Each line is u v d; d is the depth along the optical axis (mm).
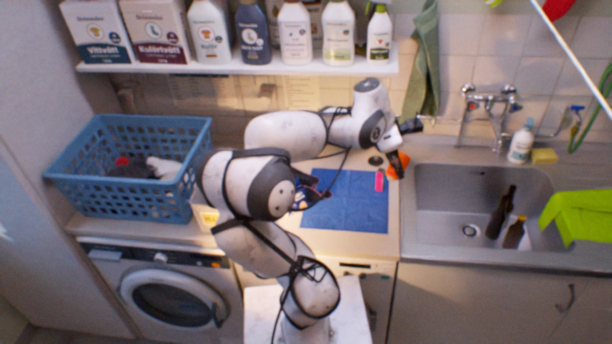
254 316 1296
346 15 1238
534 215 1676
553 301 1432
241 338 1943
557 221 1474
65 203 1528
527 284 1387
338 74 1343
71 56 1514
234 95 1753
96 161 1622
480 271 1374
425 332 1695
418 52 1416
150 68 1428
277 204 719
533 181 1655
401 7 1415
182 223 1489
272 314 1298
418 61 1424
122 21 1384
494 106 1618
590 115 1583
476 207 1791
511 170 1643
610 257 1294
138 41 1399
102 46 1422
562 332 1558
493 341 1671
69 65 1507
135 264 1621
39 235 1525
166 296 1909
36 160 1382
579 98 1543
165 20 1327
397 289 1512
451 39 1464
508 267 1306
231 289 1645
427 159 1691
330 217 1485
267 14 1404
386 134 1113
